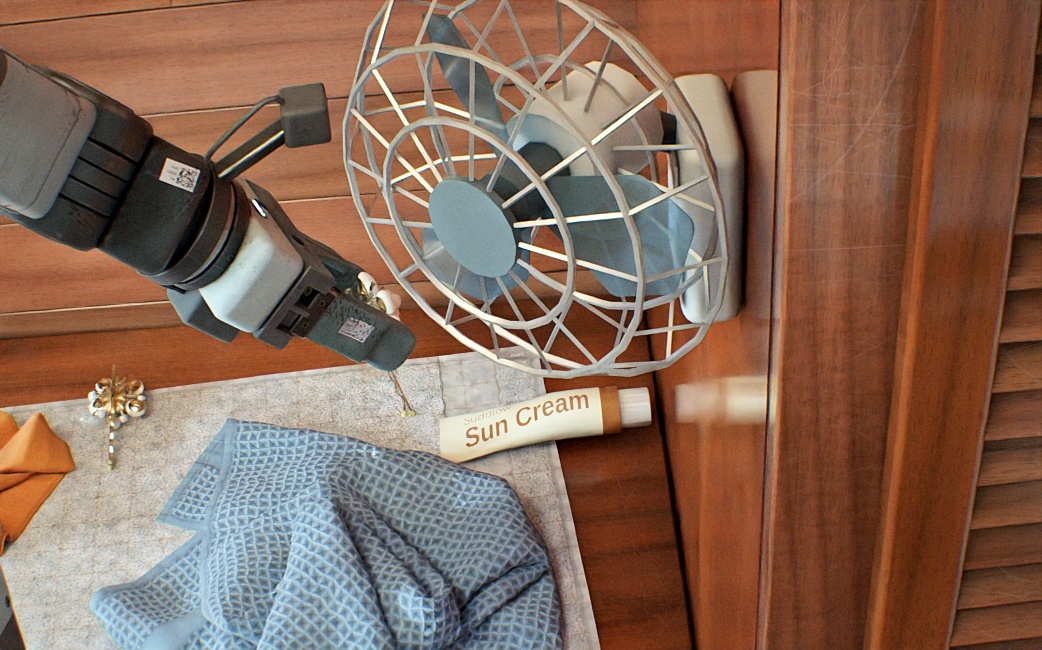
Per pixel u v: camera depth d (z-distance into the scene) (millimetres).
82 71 1284
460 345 1395
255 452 1296
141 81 1293
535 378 1353
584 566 1207
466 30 1280
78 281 1407
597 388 1287
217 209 892
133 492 1281
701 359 977
